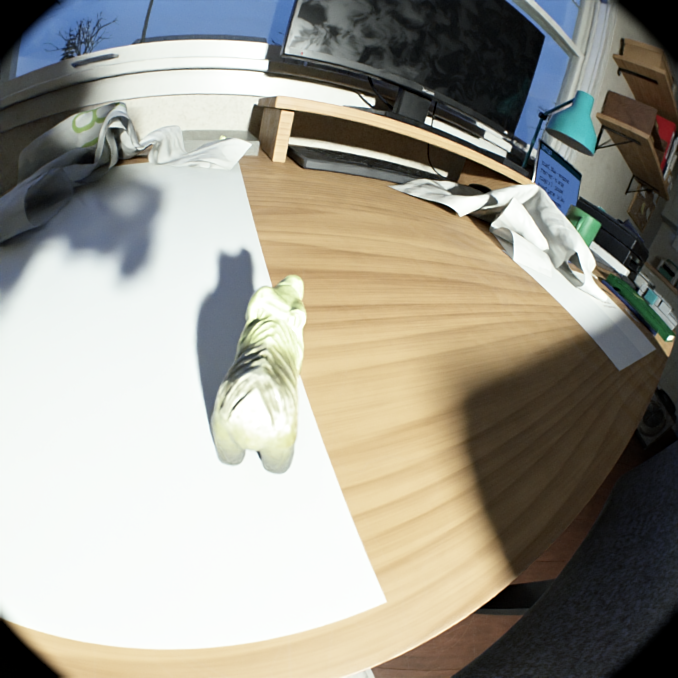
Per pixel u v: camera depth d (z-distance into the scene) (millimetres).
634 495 173
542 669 60
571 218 442
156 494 56
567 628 81
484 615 507
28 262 101
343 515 65
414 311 143
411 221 260
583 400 123
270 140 362
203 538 52
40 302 86
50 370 68
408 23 286
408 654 423
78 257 114
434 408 100
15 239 113
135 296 104
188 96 409
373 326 126
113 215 155
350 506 69
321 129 564
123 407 70
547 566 619
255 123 508
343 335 118
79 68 259
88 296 97
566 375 136
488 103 428
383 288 152
